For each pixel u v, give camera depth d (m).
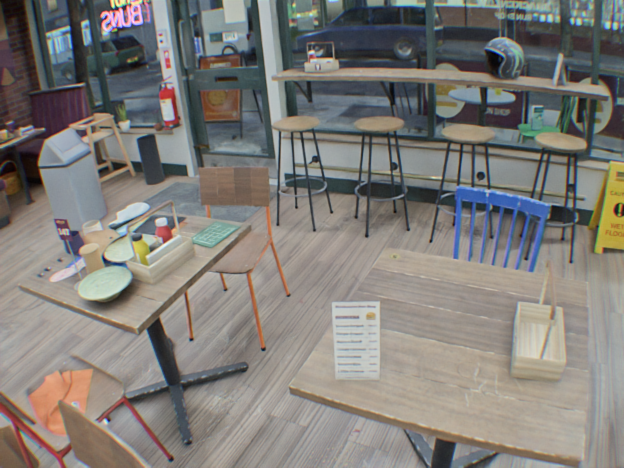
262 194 2.339
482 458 1.570
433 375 1.075
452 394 1.015
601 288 2.447
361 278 2.800
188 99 4.289
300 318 2.513
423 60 4.762
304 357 2.242
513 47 2.624
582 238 2.960
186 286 1.537
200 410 1.977
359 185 3.344
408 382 1.065
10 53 4.717
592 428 1.631
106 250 1.686
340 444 1.768
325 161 3.881
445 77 2.844
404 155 3.542
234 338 2.406
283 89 3.818
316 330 2.414
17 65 4.858
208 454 1.760
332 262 2.986
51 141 3.396
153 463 1.718
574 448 0.822
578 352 1.067
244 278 2.906
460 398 1.001
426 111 5.032
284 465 1.697
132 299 1.463
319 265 2.968
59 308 2.748
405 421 0.966
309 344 2.322
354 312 1.031
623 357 1.943
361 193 3.860
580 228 3.083
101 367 2.249
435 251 2.994
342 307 1.030
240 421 1.911
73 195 3.561
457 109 4.848
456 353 1.132
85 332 2.517
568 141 2.496
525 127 3.817
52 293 1.526
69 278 1.610
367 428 1.828
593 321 2.211
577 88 2.525
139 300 1.455
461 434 0.912
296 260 3.045
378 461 1.677
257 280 2.875
